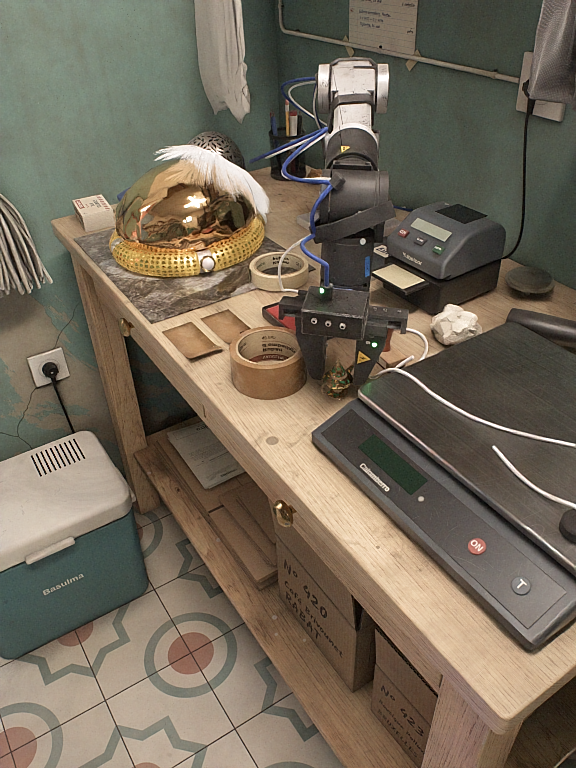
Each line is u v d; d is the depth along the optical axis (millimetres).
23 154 1281
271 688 1340
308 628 1180
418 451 662
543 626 513
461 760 607
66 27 1209
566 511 556
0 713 1306
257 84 1483
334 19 1262
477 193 1112
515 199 1047
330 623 1072
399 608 562
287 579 1184
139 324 974
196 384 836
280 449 728
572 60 635
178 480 1512
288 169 1429
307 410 783
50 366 1521
